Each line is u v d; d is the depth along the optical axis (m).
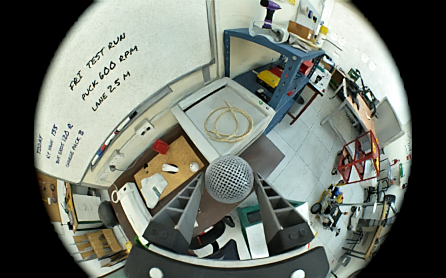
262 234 0.470
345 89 0.877
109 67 0.161
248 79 0.661
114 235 0.750
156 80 0.351
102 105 0.222
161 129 0.598
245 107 0.468
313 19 0.359
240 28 0.350
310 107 1.635
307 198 1.048
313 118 1.533
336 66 1.409
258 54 0.626
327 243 0.633
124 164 0.518
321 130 1.435
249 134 0.394
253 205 0.986
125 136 0.418
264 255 0.399
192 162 0.554
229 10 0.245
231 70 0.618
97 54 0.090
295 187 1.129
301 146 1.341
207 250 0.865
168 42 0.254
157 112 0.491
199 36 0.305
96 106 0.200
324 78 0.886
